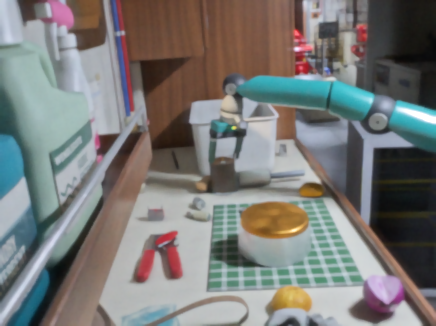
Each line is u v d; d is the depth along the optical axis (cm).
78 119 50.7
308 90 117.7
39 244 39.0
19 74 39.7
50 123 42.5
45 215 42.8
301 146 175.8
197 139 150.5
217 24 178.6
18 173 34.5
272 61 183.9
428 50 420.8
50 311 33.0
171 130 192.6
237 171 144.2
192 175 158.2
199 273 97.3
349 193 245.5
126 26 140.5
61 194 44.3
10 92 38.9
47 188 42.4
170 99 188.2
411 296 82.6
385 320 78.7
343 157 448.2
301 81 119.4
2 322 24.6
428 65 365.1
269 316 81.9
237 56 182.9
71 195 46.7
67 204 45.5
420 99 347.9
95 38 112.7
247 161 153.6
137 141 85.9
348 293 86.9
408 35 433.0
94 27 119.4
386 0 421.9
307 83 118.5
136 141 85.9
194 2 138.6
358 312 81.3
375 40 433.8
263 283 91.4
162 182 153.5
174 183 151.8
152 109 189.4
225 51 182.2
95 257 43.2
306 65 723.5
